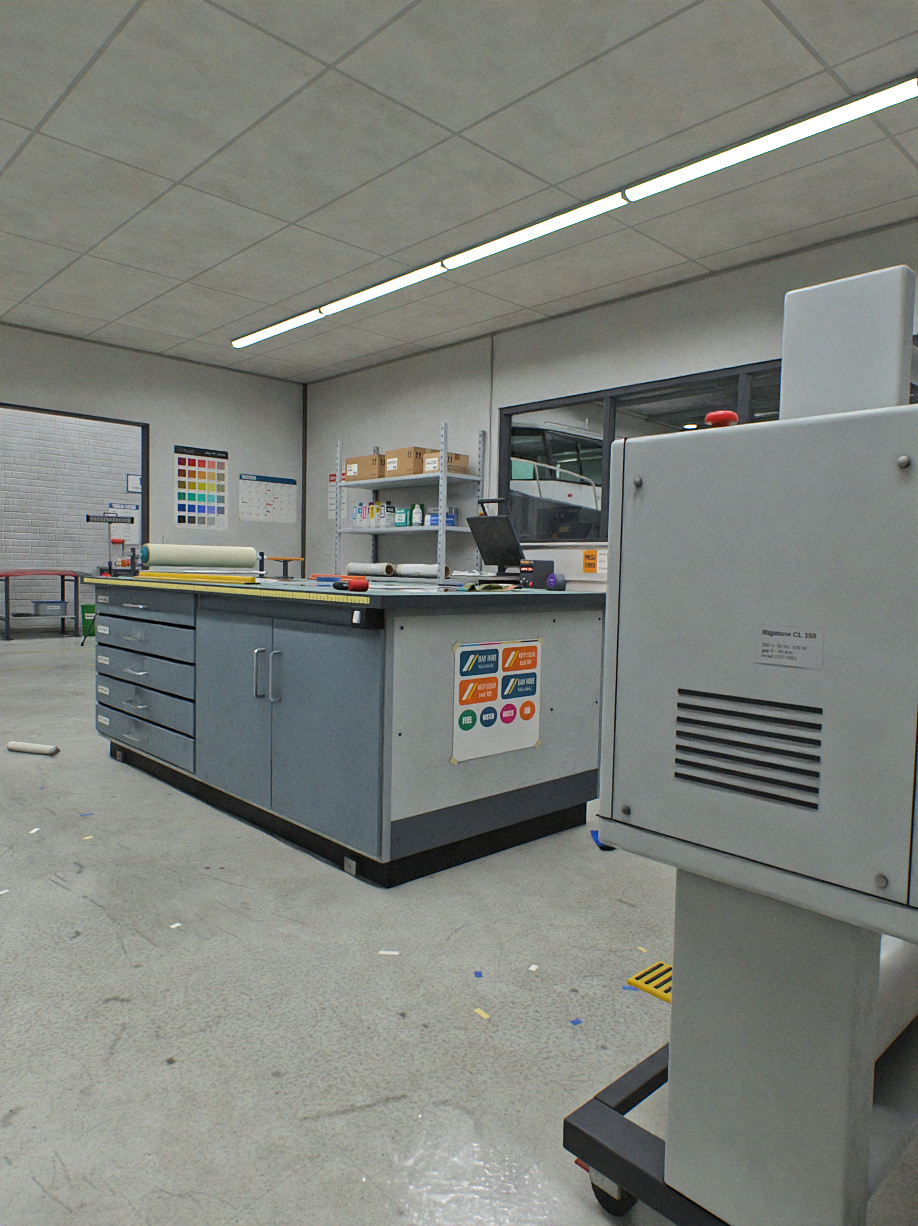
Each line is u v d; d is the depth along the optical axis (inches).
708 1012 42.11
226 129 125.51
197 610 125.24
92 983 73.38
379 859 94.25
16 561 413.55
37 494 418.58
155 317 222.94
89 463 435.51
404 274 184.50
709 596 38.96
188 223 160.63
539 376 218.35
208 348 253.98
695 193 143.25
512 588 131.61
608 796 43.56
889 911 33.38
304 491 301.71
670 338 189.06
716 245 165.72
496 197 146.47
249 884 96.81
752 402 701.86
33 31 103.20
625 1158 46.27
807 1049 38.37
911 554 32.46
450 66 108.51
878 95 111.09
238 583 122.32
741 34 100.80
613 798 43.32
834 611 34.71
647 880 100.81
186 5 97.76
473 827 104.16
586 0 95.40
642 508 41.58
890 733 33.19
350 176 139.78
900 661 32.85
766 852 37.17
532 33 101.48
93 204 152.99
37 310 218.99
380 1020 68.42
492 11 97.63
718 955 41.62
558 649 114.18
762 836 37.29
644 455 41.42
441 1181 50.61
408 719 95.51
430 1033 66.67
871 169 133.46
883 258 155.14
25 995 71.11
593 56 105.75
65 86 115.04
